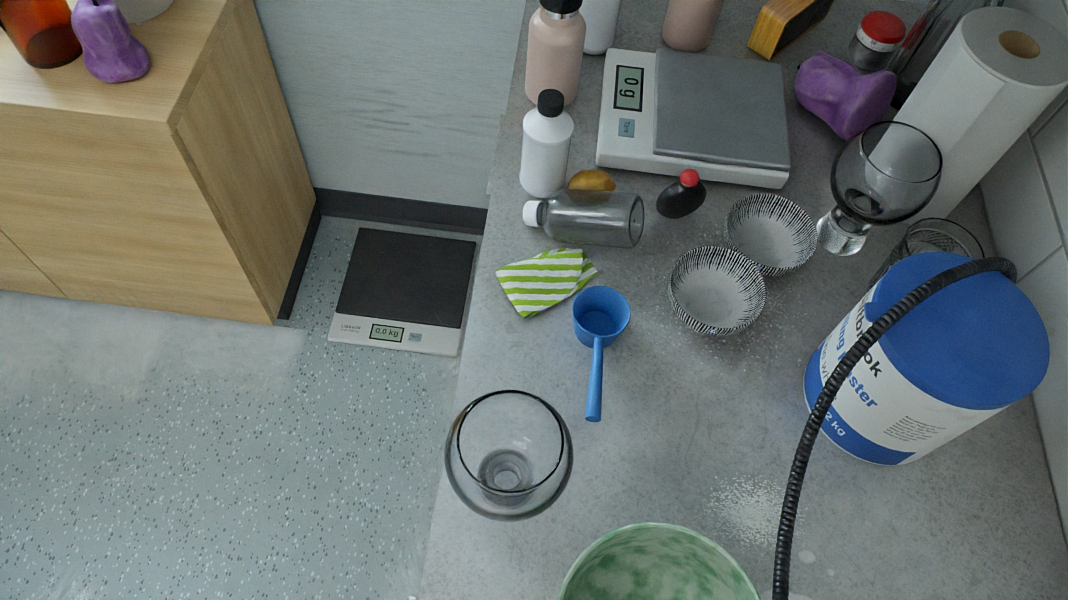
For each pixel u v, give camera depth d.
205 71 1.200
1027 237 0.812
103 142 1.155
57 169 1.236
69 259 1.517
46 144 1.178
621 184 0.890
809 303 0.818
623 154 0.872
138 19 1.156
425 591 0.648
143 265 1.500
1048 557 0.688
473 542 0.671
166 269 1.503
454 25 1.364
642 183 0.893
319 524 1.542
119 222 1.363
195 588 1.467
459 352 1.759
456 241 1.881
